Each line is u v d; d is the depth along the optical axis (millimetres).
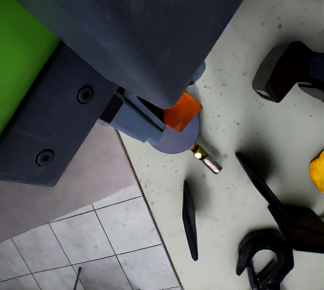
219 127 351
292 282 406
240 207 380
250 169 292
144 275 1544
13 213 624
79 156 560
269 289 391
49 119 54
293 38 310
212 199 382
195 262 416
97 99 62
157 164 376
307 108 331
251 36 315
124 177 562
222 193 377
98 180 571
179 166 373
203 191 380
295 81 265
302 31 306
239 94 336
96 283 1608
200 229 398
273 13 305
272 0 301
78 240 1528
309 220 328
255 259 402
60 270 1614
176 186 383
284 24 307
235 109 342
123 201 1422
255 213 380
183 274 425
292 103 331
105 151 550
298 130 340
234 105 341
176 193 386
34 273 1650
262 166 359
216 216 389
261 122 343
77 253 1557
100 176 568
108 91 63
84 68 54
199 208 388
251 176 266
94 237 1509
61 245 1555
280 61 261
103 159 556
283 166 356
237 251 401
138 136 98
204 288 429
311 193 362
